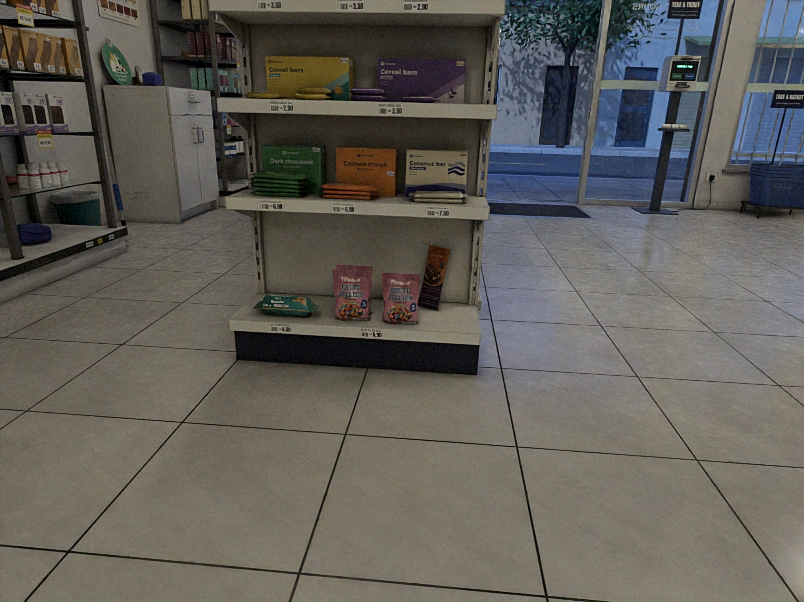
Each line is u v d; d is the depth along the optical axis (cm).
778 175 416.6
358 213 145.2
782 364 168.9
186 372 153.6
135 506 101.4
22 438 121.2
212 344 172.4
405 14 129.6
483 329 190.4
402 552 92.4
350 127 157.4
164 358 161.8
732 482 112.7
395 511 101.9
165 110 329.3
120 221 354.7
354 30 148.7
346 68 144.7
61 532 94.8
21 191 270.7
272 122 158.9
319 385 148.3
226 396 141.3
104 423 127.8
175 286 227.7
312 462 115.6
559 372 159.6
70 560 89.0
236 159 491.6
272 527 97.2
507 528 98.4
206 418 131.0
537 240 331.8
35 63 221.7
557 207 455.7
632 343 181.8
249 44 151.6
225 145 420.9
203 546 92.6
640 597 84.9
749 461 119.9
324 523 98.5
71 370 153.0
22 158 266.7
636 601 84.2
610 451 122.2
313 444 121.8
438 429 129.0
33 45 220.1
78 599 82.0
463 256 167.1
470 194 160.7
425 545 94.1
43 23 243.6
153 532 95.3
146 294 217.0
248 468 113.1
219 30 456.5
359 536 95.7
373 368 158.7
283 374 153.9
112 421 128.7
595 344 180.2
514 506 104.1
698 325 199.6
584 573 89.1
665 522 101.0
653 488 110.2
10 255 220.1
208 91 378.3
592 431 129.8
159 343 172.1
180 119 341.2
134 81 353.6
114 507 101.0
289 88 148.6
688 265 283.0
